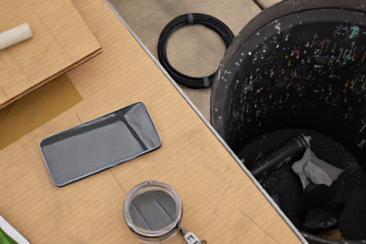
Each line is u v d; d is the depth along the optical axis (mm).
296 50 1455
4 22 887
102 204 842
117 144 863
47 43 873
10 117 887
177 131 881
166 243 823
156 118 889
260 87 1539
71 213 836
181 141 876
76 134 869
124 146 862
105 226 830
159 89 905
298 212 1740
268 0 2029
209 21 1970
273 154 1775
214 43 1967
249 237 826
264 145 1835
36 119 886
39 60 863
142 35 1976
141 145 863
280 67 1503
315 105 1713
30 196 844
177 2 2023
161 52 1927
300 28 1372
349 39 1415
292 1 1309
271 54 1418
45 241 821
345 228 1743
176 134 880
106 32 939
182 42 1967
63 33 878
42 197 844
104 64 920
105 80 910
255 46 1335
